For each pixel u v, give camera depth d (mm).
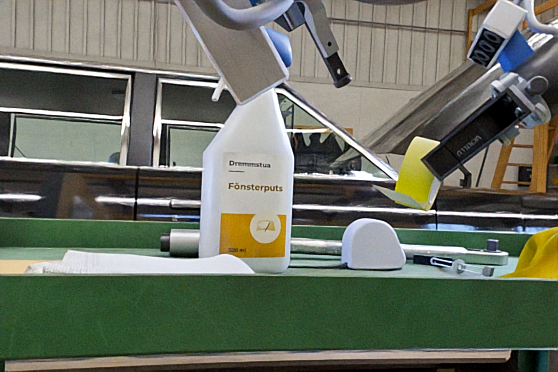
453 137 425
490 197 2016
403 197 392
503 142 503
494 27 420
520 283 314
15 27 6349
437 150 433
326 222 1862
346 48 7161
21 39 6364
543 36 2558
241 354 1852
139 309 271
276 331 285
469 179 2277
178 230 641
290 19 340
